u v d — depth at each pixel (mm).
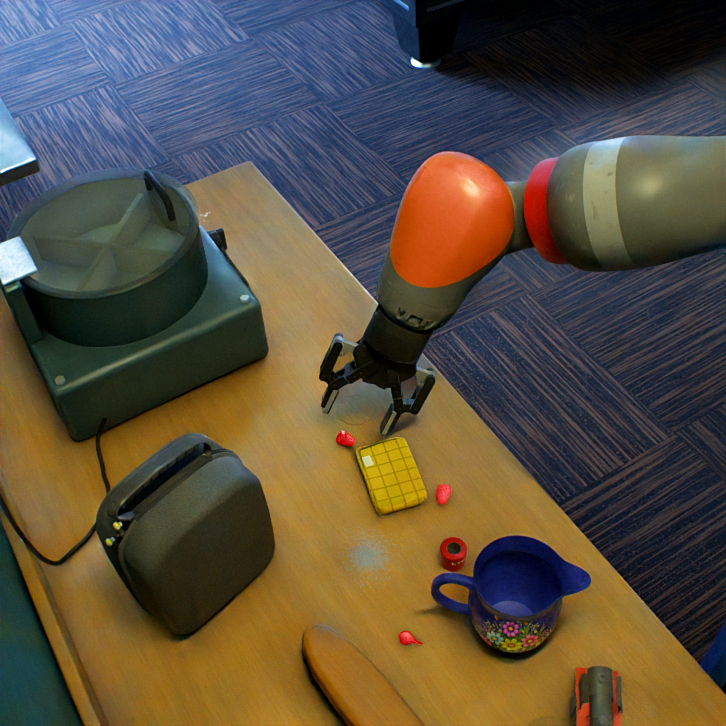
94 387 1162
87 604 1060
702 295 2621
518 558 1004
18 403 1270
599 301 2620
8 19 3930
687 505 2157
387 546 1098
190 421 1237
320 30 3719
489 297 2647
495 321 2583
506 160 3080
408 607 1044
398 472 1148
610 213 878
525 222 1065
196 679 995
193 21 3821
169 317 1193
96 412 1193
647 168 864
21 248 1159
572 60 3495
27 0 4044
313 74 3492
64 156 3204
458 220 971
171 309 1188
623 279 2676
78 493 1165
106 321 1149
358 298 1381
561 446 2287
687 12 3729
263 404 1252
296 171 3083
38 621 993
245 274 1427
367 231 2862
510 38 3621
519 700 966
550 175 945
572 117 3237
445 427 1214
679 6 3765
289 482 1165
